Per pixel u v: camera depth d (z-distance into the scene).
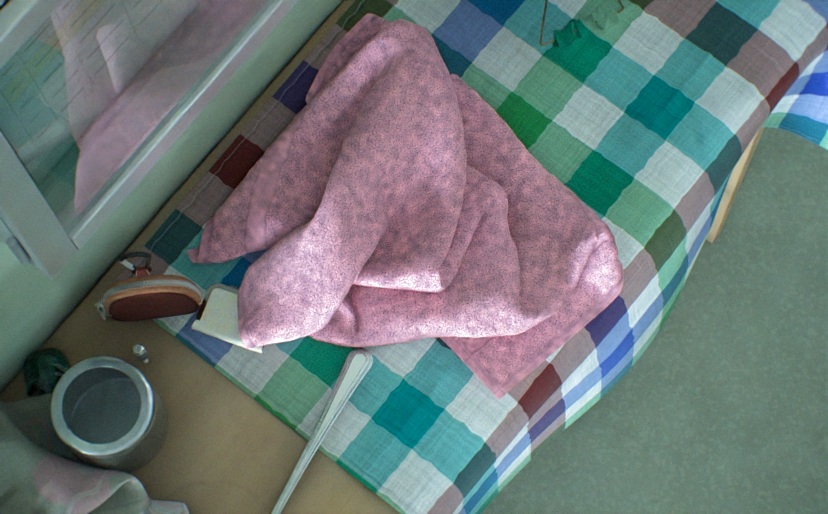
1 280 1.686
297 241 1.816
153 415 1.764
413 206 1.866
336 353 1.858
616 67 1.927
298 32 1.912
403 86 1.860
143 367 1.859
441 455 1.825
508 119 1.915
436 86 1.869
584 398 1.993
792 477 2.625
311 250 1.807
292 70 1.934
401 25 1.881
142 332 1.868
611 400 2.656
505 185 1.880
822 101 2.075
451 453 1.825
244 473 1.831
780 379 2.659
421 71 1.867
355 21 1.945
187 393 1.852
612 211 1.886
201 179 1.906
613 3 1.945
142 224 1.892
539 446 2.023
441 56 1.934
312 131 1.887
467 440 1.829
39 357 1.844
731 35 1.931
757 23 1.932
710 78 1.919
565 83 1.924
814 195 2.726
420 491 1.816
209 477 1.831
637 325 1.953
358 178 1.823
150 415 1.757
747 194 2.728
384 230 1.852
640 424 2.647
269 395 1.848
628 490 2.624
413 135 1.859
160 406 1.807
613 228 1.880
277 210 1.860
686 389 2.658
